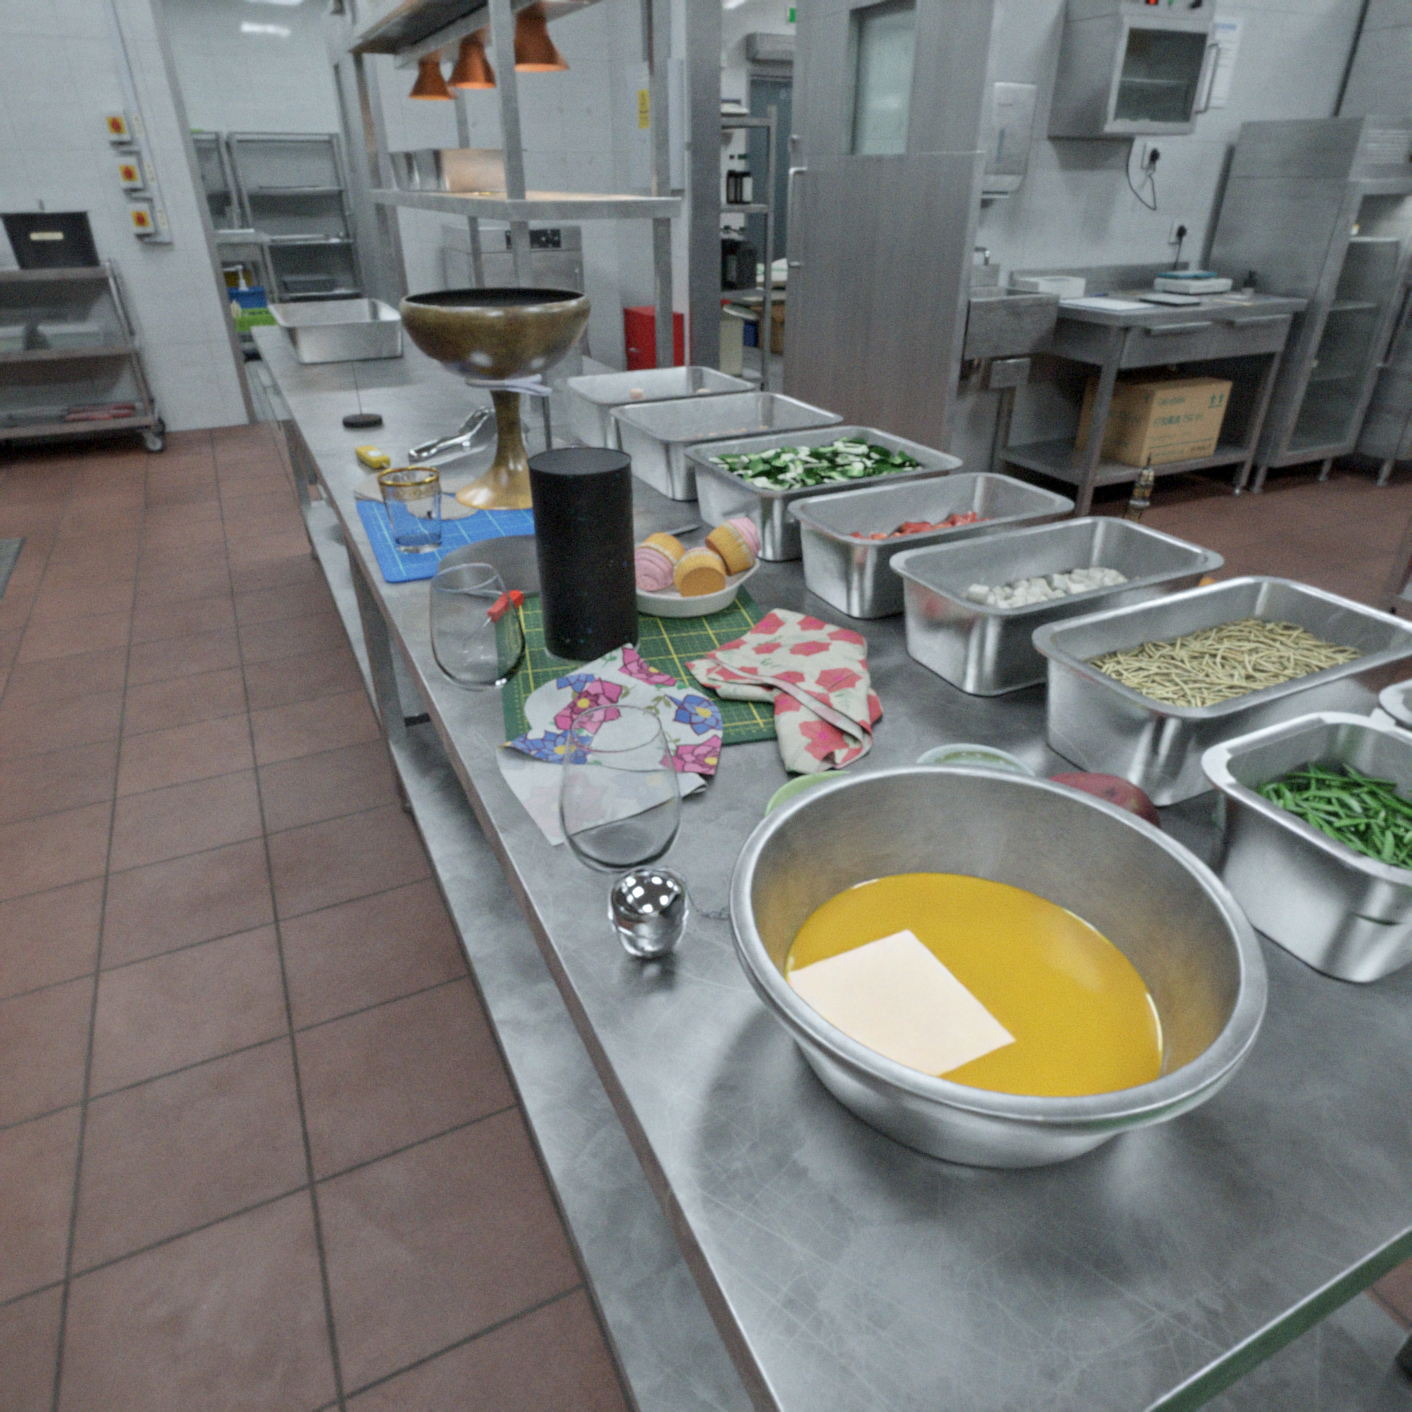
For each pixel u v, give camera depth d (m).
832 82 3.562
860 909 0.618
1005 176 3.444
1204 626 0.901
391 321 2.555
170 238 4.857
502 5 1.646
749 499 1.219
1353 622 0.855
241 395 5.333
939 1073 0.505
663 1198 0.496
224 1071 1.507
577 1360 1.139
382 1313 1.186
